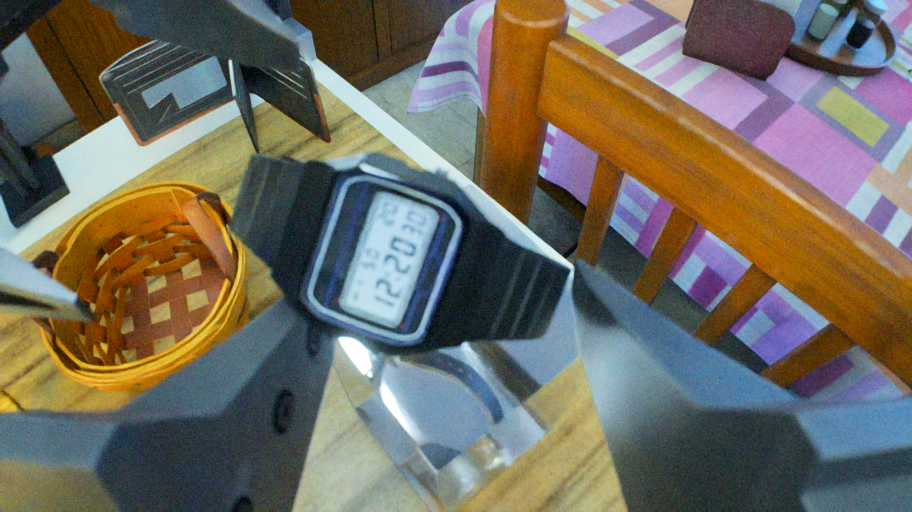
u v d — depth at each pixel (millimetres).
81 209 435
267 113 494
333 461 328
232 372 83
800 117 727
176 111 469
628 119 383
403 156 465
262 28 121
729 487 65
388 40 1825
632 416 95
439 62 923
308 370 106
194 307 383
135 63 412
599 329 107
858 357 574
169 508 61
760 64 748
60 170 461
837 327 347
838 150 693
